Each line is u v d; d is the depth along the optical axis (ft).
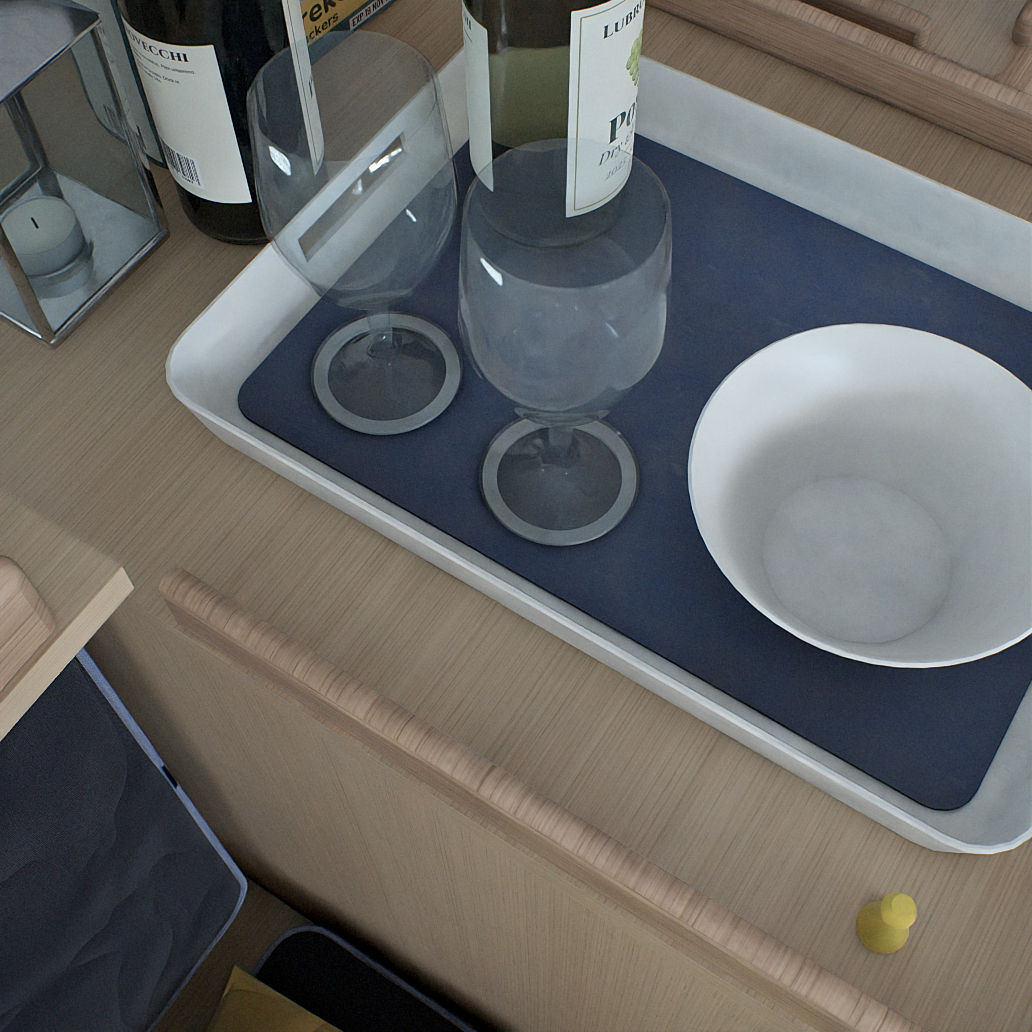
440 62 2.359
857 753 1.677
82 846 2.124
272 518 1.885
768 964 1.458
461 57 2.202
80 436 1.961
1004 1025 1.524
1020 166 2.215
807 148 2.119
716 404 1.695
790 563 1.789
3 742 1.785
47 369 2.025
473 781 1.570
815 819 1.654
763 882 1.615
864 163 2.080
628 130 1.955
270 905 3.432
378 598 1.819
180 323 2.066
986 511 1.753
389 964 3.250
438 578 1.833
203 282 2.108
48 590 1.647
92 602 1.642
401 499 1.877
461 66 2.211
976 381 1.735
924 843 1.589
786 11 2.258
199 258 2.133
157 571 1.844
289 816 2.425
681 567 1.816
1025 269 2.037
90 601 1.638
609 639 1.769
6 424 1.974
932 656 1.555
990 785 1.658
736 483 1.756
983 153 2.231
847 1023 1.431
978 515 1.763
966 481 1.778
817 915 1.593
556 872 1.625
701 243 2.110
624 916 1.596
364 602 1.816
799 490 1.847
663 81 2.190
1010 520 1.717
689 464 1.643
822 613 1.751
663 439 1.922
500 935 2.135
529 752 1.704
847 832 1.644
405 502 1.874
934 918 1.588
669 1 2.381
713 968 1.564
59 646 1.624
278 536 1.870
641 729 1.718
